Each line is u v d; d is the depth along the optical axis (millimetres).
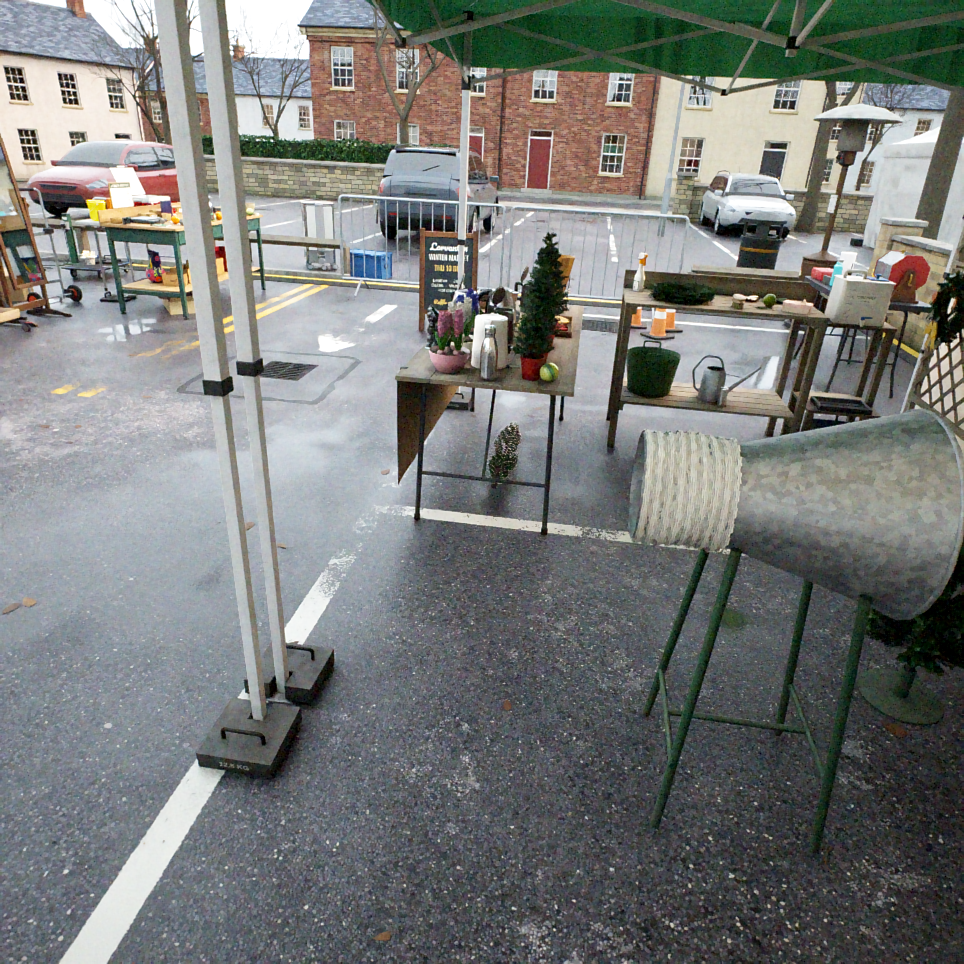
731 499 1462
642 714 2152
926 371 3945
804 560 1468
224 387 1559
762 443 1531
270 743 1920
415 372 2886
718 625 1580
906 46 3625
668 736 1793
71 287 6999
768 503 1450
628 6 3637
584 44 3839
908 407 4137
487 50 3920
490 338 2754
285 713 2016
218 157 1498
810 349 3808
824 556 1437
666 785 1740
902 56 3618
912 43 3616
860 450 1423
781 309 3847
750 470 1475
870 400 4107
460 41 3850
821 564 1454
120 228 6321
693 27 3727
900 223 7507
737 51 3747
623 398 4105
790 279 8137
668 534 1523
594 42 3828
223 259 7555
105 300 7120
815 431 1528
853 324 3952
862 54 3668
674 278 4191
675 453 1496
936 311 3779
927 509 1336
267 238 8853
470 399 4718
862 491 1384
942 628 2220
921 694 2305
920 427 1425
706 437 1568
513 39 3876
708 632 1594
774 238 8906
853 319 3939
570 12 3761
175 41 1267
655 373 4060
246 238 1593
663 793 1750
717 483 1461
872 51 3656
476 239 6494
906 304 5029
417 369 2927
